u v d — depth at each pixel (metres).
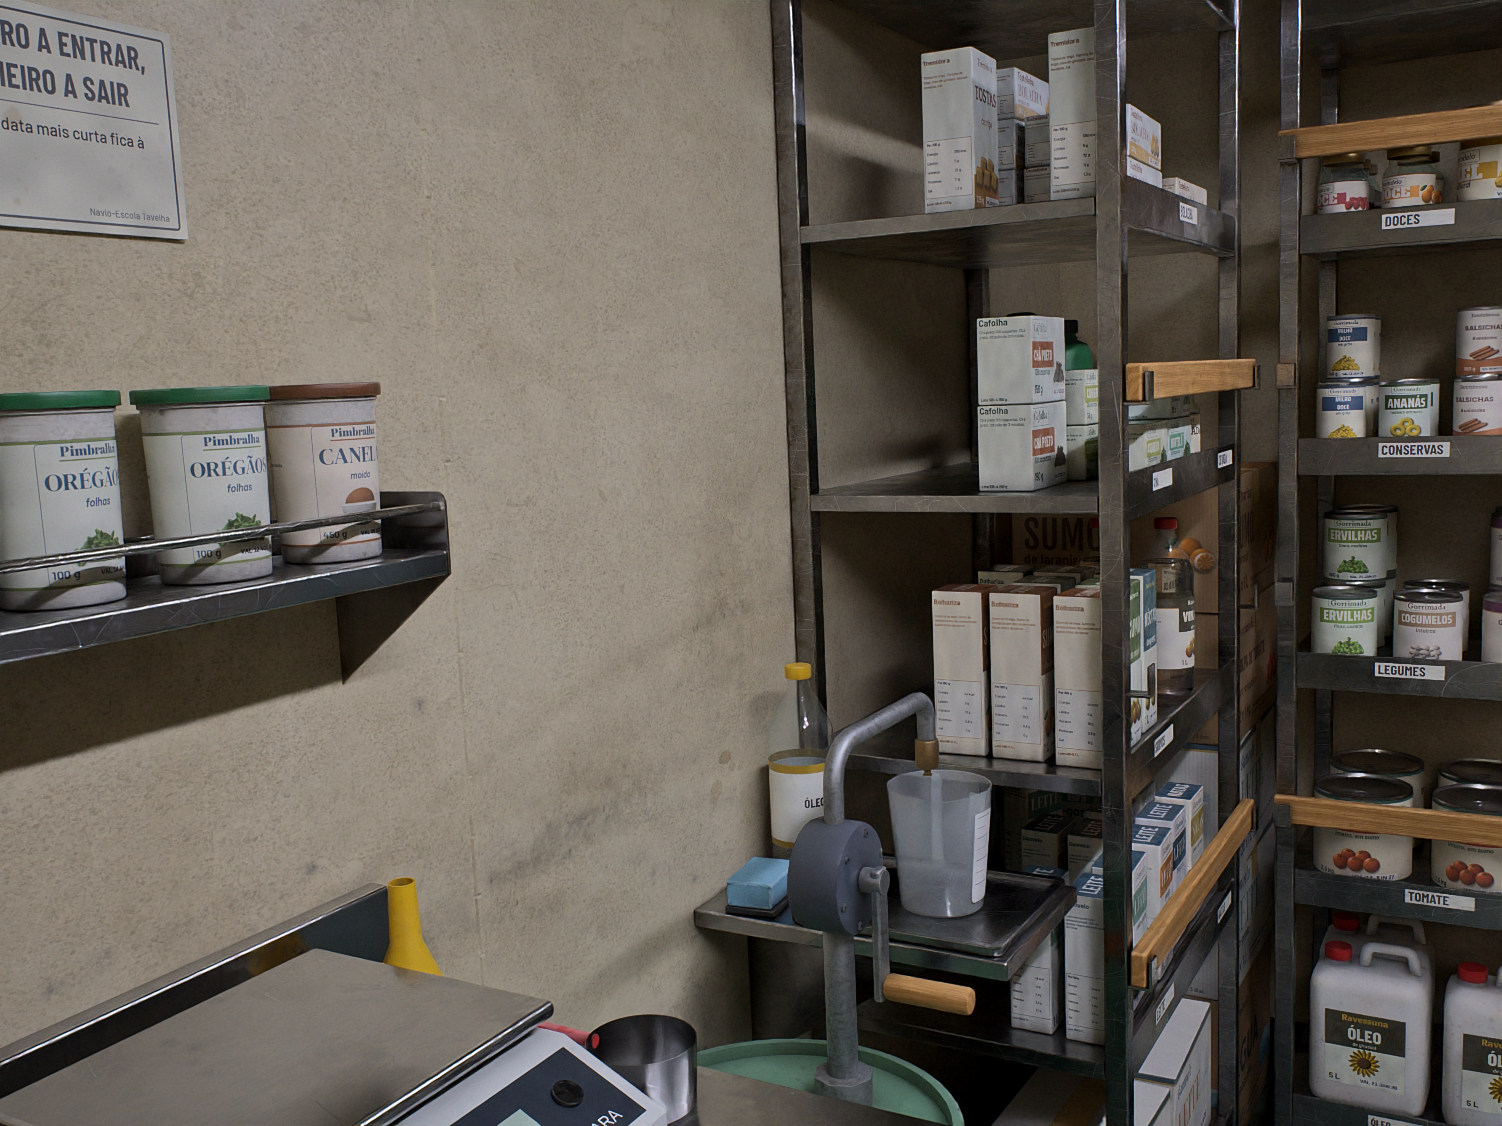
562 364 1.467
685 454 1.676
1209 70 2.689
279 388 1.048
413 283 1.274
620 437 1.560
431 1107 0.899
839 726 2.056
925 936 1.574
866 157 2.081
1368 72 2.555
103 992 1.022
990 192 1.812
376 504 1.097
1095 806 2.188
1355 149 2.157
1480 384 2.166
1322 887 2.355
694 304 1.683
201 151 1.073
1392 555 2.492
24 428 0.863
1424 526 2.611
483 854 1.380
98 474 0.892
